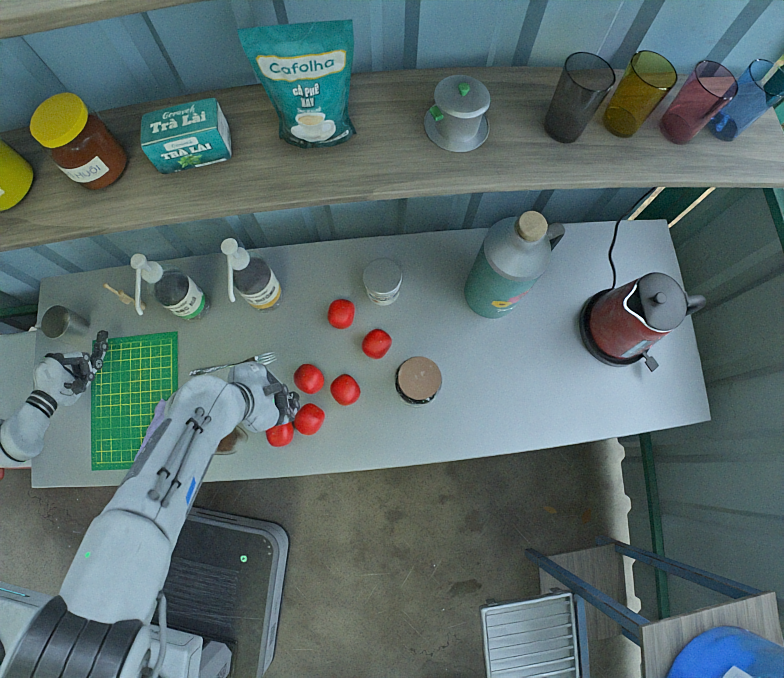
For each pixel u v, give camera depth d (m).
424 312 1.107
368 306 1.108
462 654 1.641
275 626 1.546
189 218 0.665
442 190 0.674
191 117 0.610
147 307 1.101
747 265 1.020
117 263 1.348
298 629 1.655
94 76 0.666
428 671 1.625
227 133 0.663
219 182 0.669
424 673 1.623
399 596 1.691
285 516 1.753
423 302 1.112
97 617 0.336
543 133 0.696
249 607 1.436
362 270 1.128
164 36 0.622
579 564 1.556
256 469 1.022
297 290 1.115
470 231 1.154
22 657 0.292
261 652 1.403
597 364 1.085
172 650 0.724
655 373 1.081
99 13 0.320
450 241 1.147
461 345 1.091
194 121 0.608
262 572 1.464
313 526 1.746
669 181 0.684
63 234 0.650
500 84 0.716
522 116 0.702
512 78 0.720
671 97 0.723
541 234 0.772
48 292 1.107
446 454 1.036
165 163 0.645
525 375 1.077
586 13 0.652
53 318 1.040
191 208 0.659
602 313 1.012
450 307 1.110
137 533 0.397
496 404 1.062
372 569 1.713
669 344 1.098
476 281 0.981
